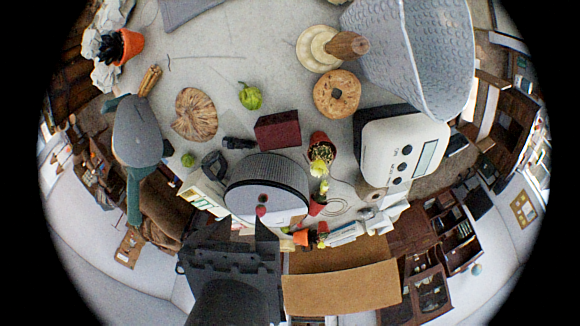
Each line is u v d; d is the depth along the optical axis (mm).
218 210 392
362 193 321
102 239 1030
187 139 290
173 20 124
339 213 504
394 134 174
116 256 1096
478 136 573
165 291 1941
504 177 573
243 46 187
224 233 137
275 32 175
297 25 167
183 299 1947
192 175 348
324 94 216
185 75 207
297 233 560
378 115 217
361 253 633
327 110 232
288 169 296
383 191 303
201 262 77
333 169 356
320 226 521
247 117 270
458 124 796
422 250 1225
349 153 323
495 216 776
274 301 78
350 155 326
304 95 243
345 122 274
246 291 69
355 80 199
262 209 272
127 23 89
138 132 203
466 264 680
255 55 198
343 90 217
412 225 1570
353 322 1114
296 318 1644
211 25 156
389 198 371
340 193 421
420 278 1017
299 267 705
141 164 209
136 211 180
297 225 526
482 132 542
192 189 329
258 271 80
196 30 156
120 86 183
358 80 204
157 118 260
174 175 1439
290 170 298
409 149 171
